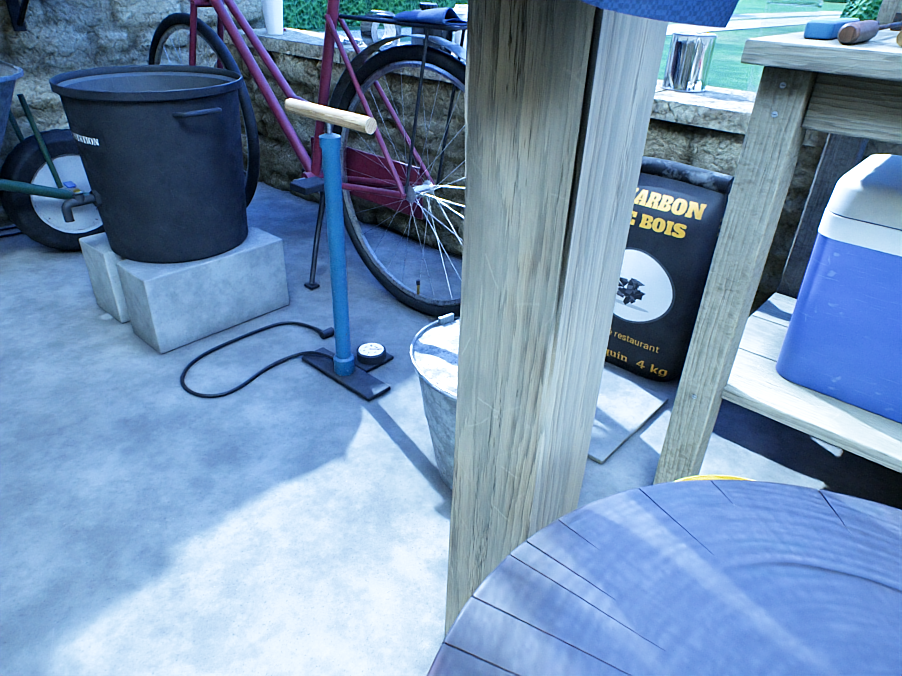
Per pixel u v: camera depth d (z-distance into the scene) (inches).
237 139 60.19
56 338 62.56
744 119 53.14
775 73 30.88
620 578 15.98
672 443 42.89
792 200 53.45
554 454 25.21
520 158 19.68
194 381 56.94
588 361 24.43
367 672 34.07
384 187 69.86
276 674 33.77
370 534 42.38
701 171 51.75
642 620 14.97
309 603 37.62
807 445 52.07
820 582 16.08
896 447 35.92
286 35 96.37
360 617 36.94
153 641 35.17
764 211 33.53
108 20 87.97
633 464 49.35
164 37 85.46
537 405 23.11
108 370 58.02
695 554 16.72
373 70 61.20
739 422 54.51
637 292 56.49
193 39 77.66
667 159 59.61
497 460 25.90
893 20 39.61
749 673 13.92
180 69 64.47
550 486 26.15
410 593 38.48
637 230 54.97
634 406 55.18
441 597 38.32
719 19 13.33
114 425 51.21
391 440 50.81
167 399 54.47
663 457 43.82
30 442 49.08
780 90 31.00
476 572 29.94
